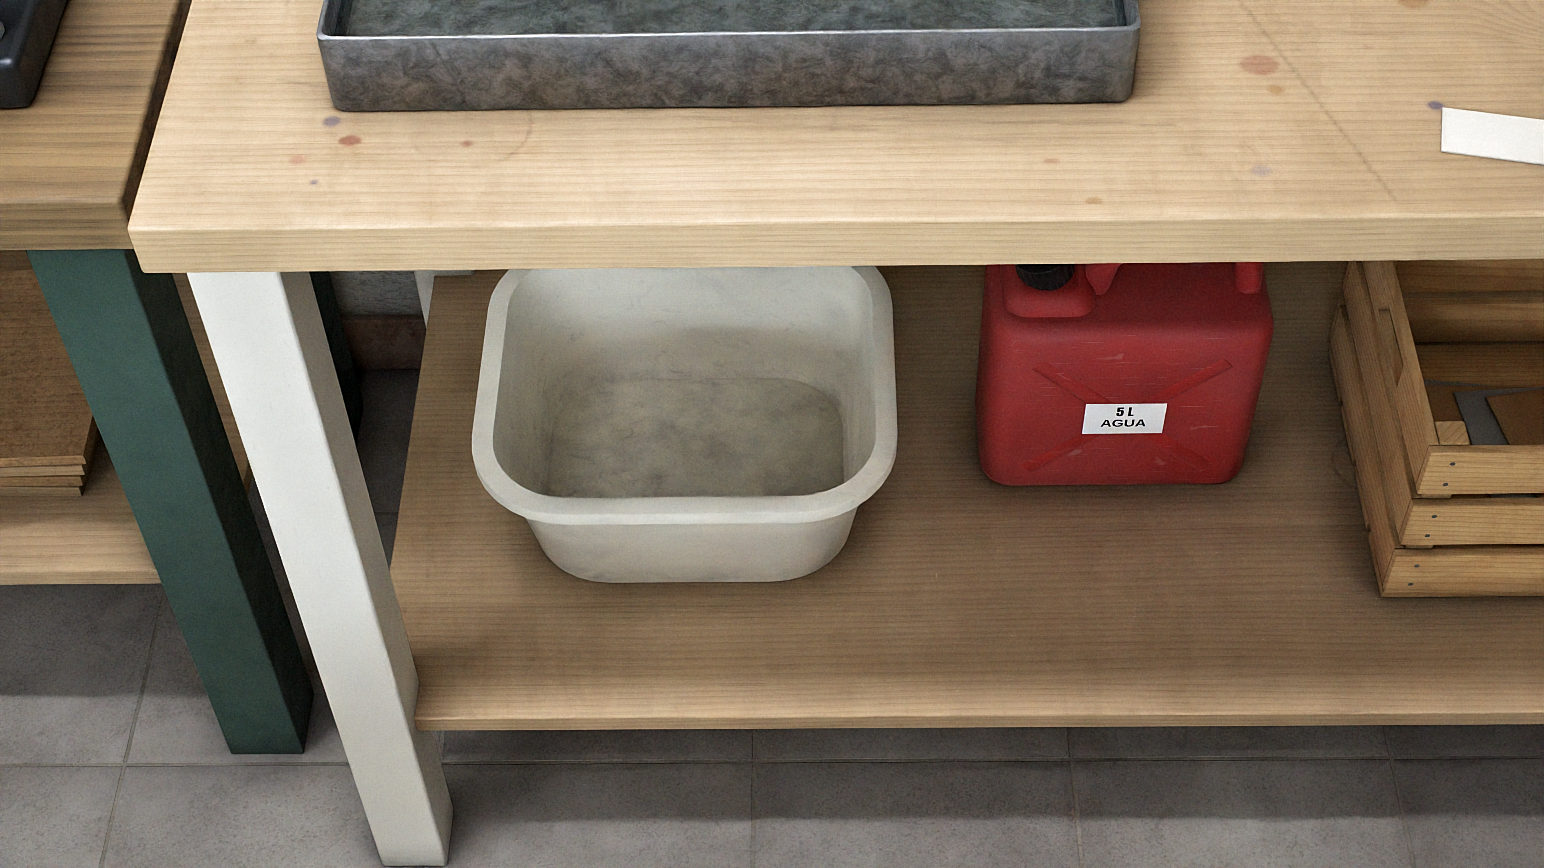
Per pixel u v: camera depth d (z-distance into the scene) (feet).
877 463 5.844
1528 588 6.037
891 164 4.270
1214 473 6.316
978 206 4.188
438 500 6.421
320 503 5.079
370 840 6.499
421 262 4.265
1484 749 6.622
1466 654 5.990
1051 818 6.499
